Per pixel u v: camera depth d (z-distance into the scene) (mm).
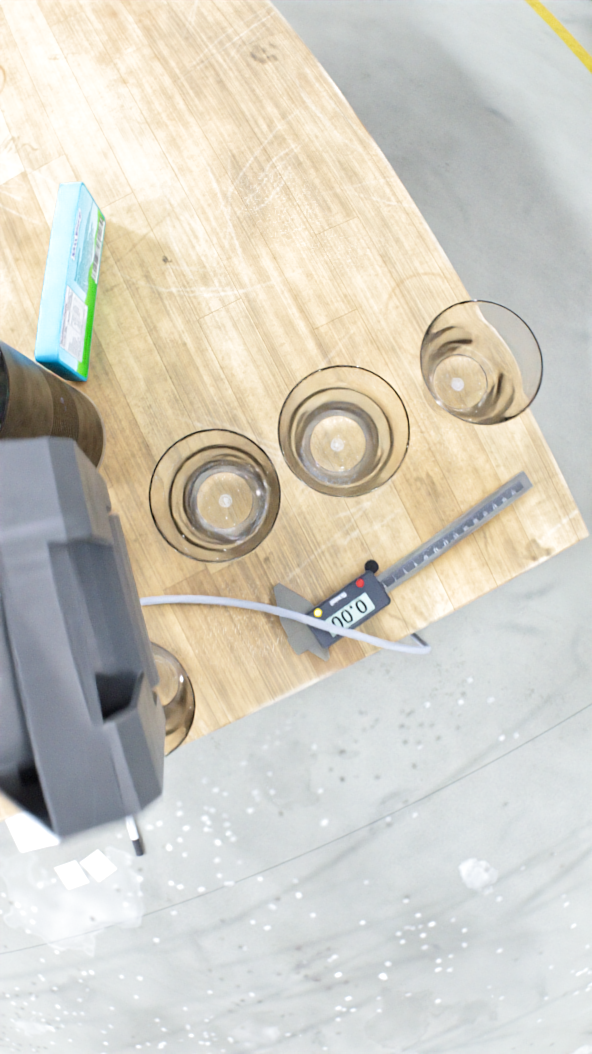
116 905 1321
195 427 544
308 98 552
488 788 1316
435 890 1311
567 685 1320
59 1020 1312
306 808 1322
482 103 1363
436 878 1312
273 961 1311
